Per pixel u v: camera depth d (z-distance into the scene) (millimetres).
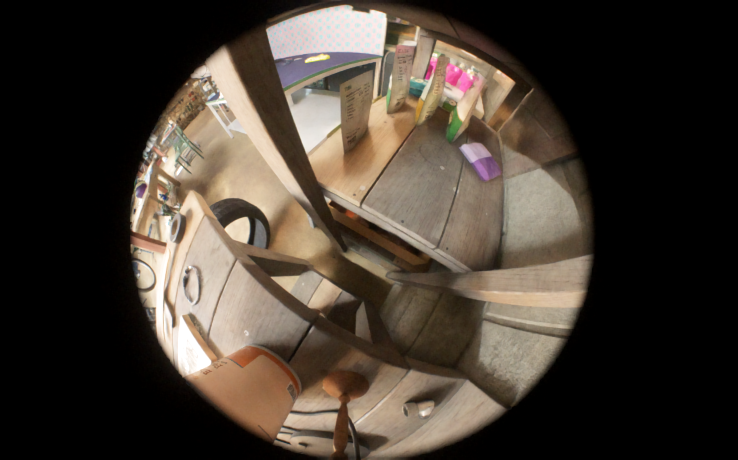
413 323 443
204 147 1447
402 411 102
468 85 411
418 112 288
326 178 262
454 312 295
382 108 339
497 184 285
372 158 278
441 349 243
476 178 283
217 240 162
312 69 554
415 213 249
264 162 1277
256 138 126
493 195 273
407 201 254
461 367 158
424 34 168
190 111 1792
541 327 72
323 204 327
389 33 696
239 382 53
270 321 139
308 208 323
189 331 95
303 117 1174
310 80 554
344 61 614
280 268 568
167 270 132
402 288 781
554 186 116
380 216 255
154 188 444
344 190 256
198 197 196
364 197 259
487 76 636
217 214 514
